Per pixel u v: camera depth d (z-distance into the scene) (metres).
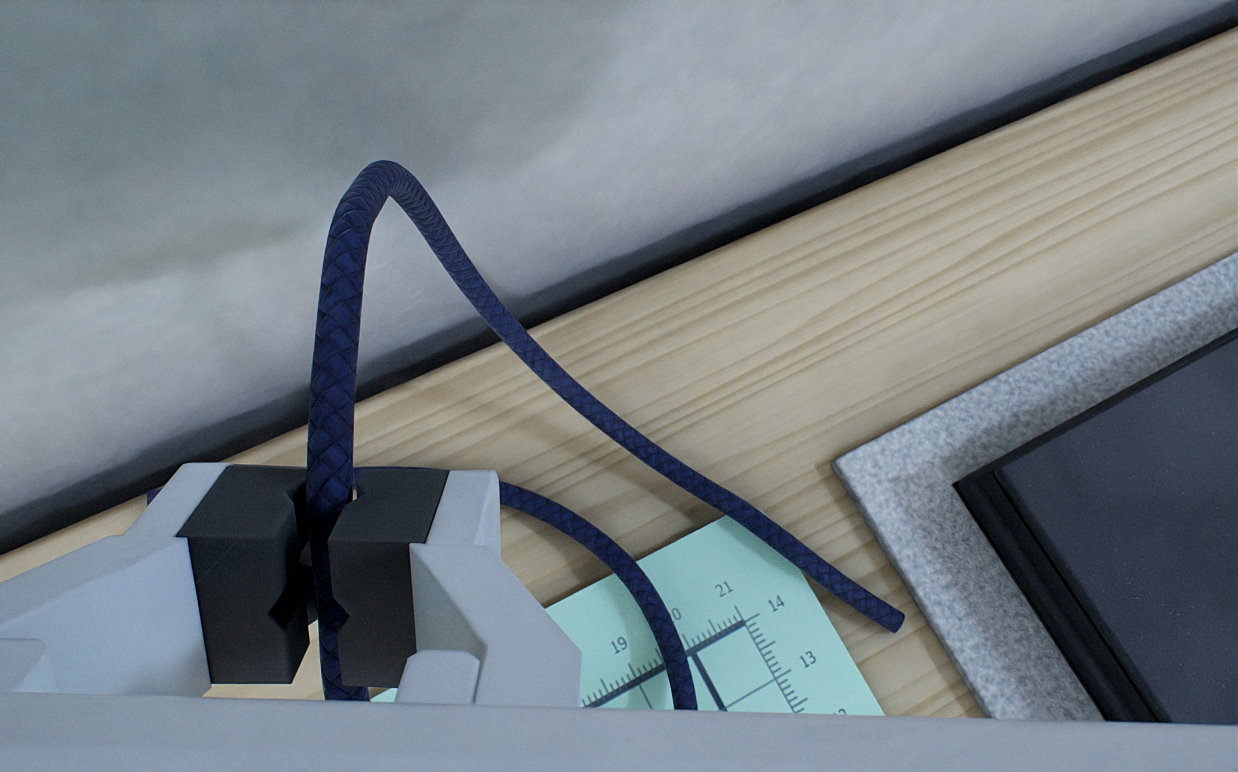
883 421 0.239
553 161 0.200
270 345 0.208
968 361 0.248
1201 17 0.316
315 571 0.110
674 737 0.064
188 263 0.170
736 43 0.195
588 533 0.214
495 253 0.221
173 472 0.237
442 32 0.152
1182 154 0.281
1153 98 0.288
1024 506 0.213
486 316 0.198
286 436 0.221
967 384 0.245
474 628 0.085
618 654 0.208
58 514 0.227
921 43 0.235
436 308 0.230
